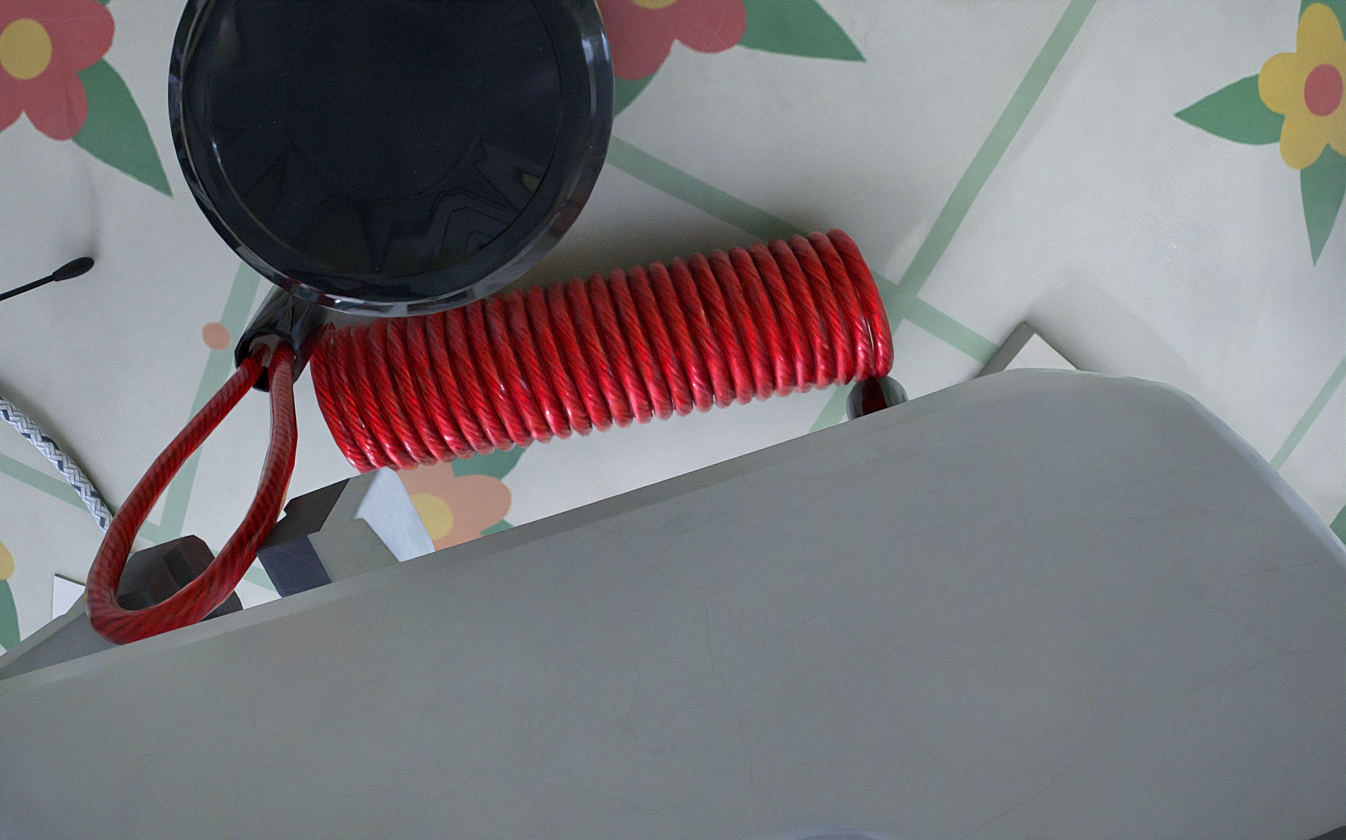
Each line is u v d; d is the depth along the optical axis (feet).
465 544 0.238
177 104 0.410
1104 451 0.174
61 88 0.616
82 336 0.704
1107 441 0.177
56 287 0.683
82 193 0.653
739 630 0.167
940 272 0.751
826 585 0.170
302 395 0.747
